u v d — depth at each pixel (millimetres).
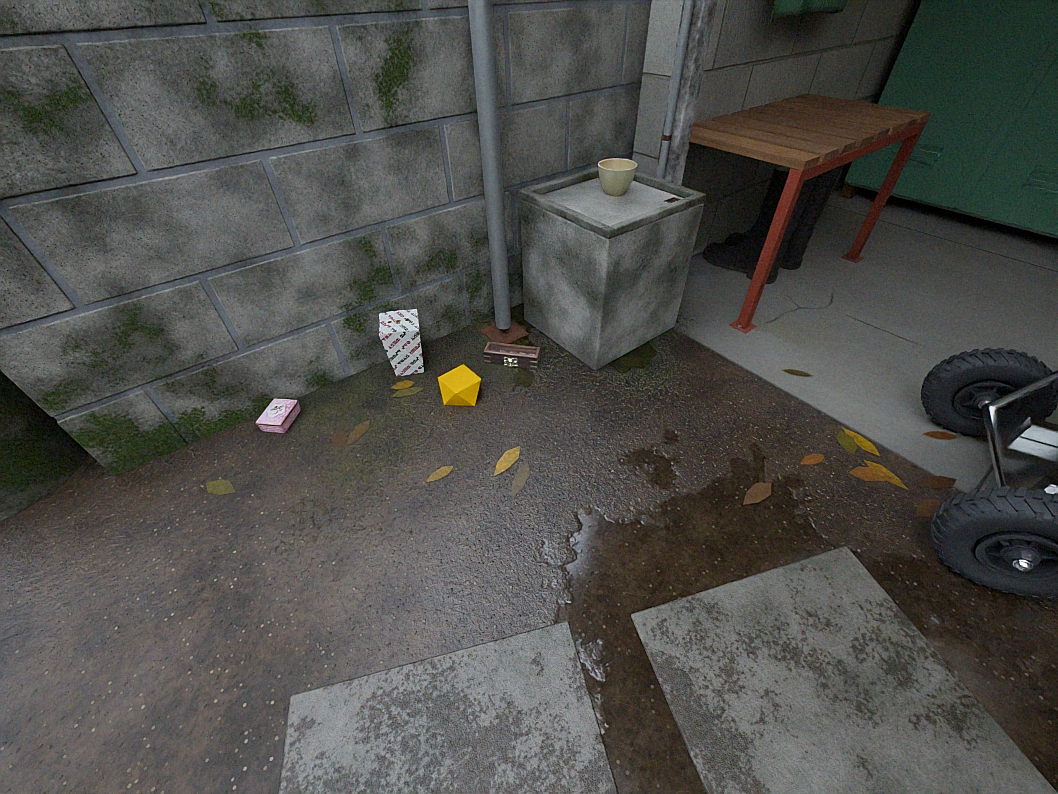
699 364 1271
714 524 906
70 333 835
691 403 1158
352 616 786
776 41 1379
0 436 889
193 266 897
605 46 1198
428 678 713
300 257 1011
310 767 635
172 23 709
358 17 850
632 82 1314
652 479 988
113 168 754
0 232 714
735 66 1327
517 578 832
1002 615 772
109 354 889
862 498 945
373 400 1183
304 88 855
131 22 683
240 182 871
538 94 1153
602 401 1169
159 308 899
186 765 641
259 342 1055
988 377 963
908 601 792
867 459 1018
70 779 631
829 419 1109
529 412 1143
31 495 957
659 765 634
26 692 710
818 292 1539
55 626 781
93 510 951
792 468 1004
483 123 991
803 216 1534
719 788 613
